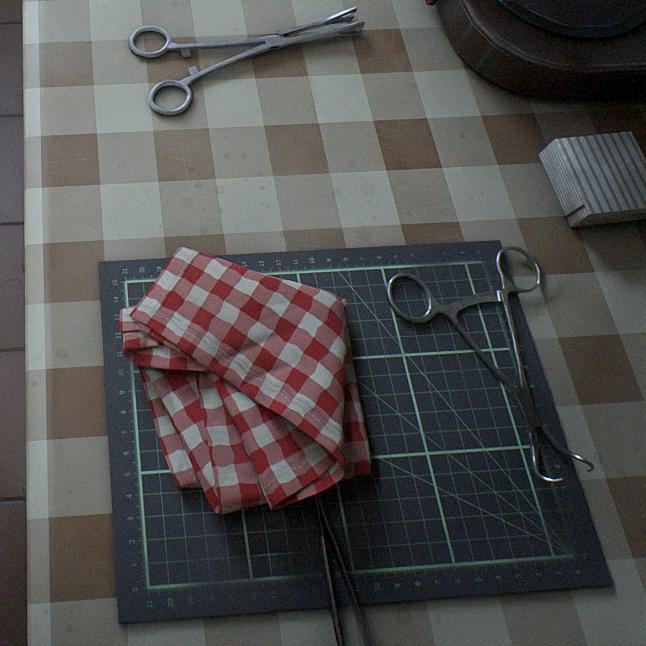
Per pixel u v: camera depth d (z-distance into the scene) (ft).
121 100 1.699
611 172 1.553
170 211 1.571
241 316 1.391
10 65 4.691
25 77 1.730
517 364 1.416
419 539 1.281
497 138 1.672
